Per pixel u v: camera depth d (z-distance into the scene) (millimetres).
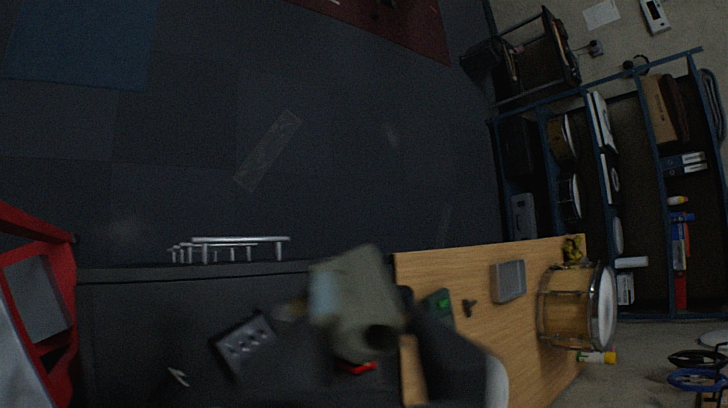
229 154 1352
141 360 348
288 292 484
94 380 309
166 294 382
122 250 1052
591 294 814
